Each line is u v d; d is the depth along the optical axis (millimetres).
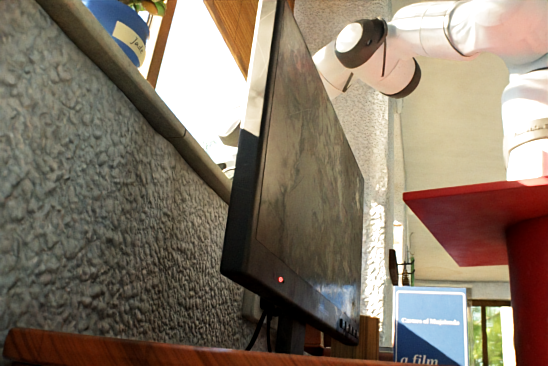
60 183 473
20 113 423
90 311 514
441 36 891
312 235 600
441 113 3146
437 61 2676
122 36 601
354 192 866
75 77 495
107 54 516
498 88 2835
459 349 899
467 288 6981
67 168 483
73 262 490
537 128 676
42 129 451
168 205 684
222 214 875
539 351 571
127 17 613
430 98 3007
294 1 2085
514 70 816
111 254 554
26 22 430
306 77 607
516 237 649
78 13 462
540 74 715
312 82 633
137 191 608
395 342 935
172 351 340
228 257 419
